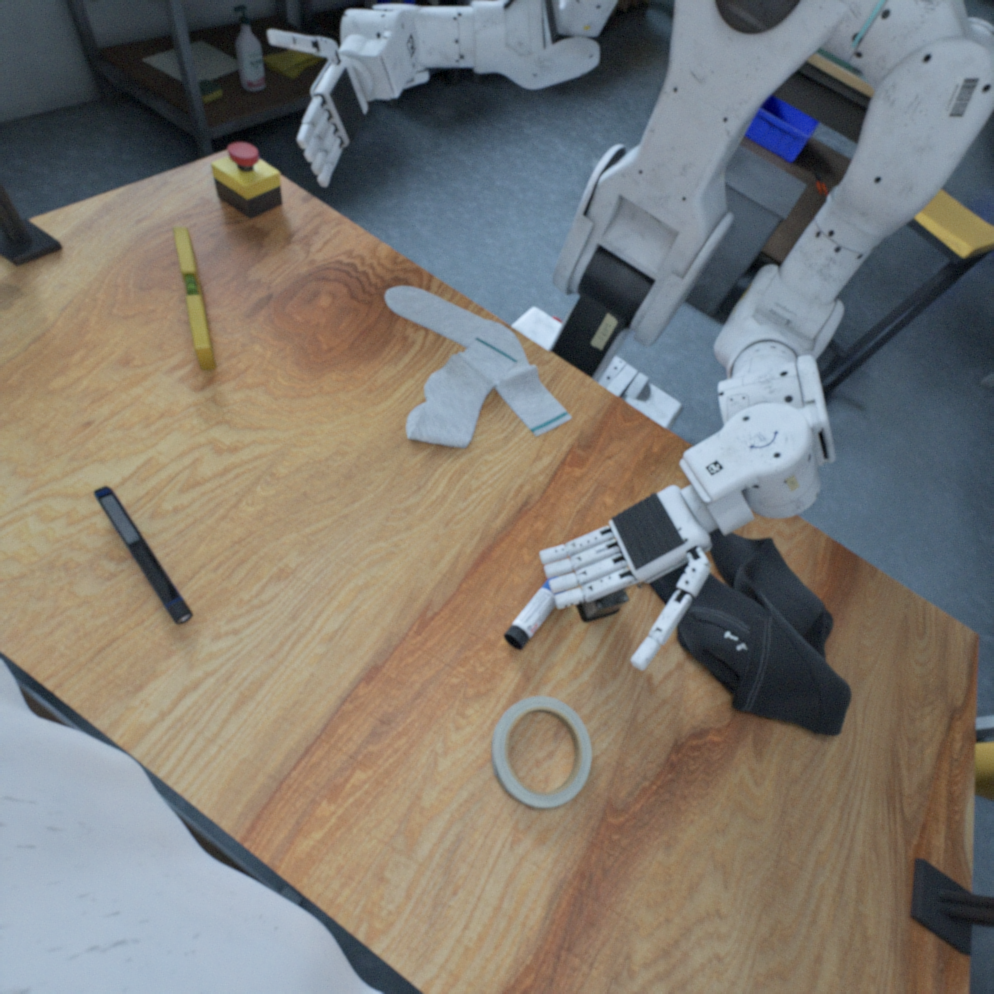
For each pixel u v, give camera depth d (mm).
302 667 532
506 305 2068
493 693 567
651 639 507
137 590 529
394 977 1009
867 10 537
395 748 517
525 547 667
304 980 281
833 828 587
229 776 472
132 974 180
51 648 487
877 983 522
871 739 655
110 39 1987
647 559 546
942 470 2259
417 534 638
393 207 2199
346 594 580
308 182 2139
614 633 638
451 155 2514
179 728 481
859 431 2247
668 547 542
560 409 797
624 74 3575
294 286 788
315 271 815
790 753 619
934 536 2034
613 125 3135
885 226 644
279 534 594
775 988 498
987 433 2493
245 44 1953
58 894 210
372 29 804
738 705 611
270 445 647
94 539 542
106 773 376
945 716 701
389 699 538
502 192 2466
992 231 1715
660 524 558
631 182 788
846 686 618
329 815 477
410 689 548
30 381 610
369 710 528
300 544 595
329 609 567
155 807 417
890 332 2056
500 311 2042
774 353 617
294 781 483
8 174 1758
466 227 2258
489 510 680
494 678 575
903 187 594
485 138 2676
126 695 483
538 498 709
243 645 528
